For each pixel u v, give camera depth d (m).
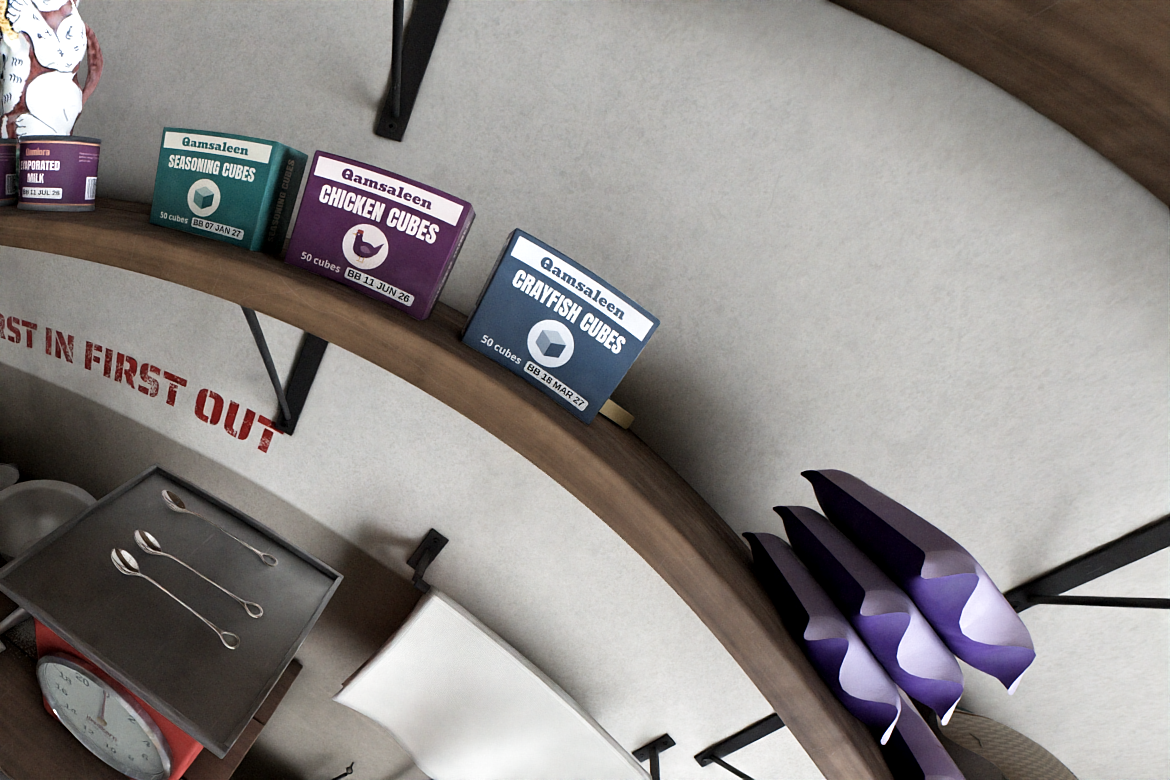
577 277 0.117
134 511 0.466
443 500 0.420
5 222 0.230
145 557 0.431
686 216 0.109
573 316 0.131
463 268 0.258
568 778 0.418
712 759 0.296
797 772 0.210
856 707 0.084
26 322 0.602
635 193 0.123
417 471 0.421
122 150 0.335
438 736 0.527
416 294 0.173
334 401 0.431
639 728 0.373
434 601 0.428
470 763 0.509
